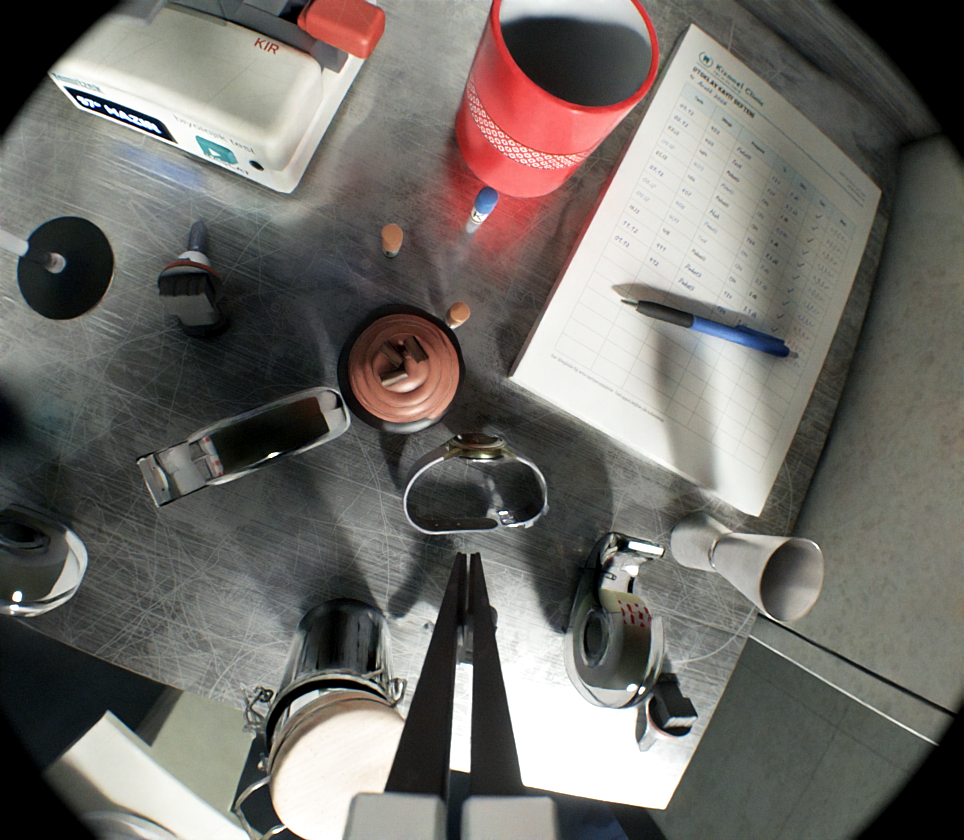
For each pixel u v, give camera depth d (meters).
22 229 0.230
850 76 0.324
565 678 0.312
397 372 0.218
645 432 0.299
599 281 0.287
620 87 0.233
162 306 0.250
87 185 0.237
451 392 0.248
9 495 0.237
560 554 0.306
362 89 0.266
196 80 0.189
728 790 0.903
